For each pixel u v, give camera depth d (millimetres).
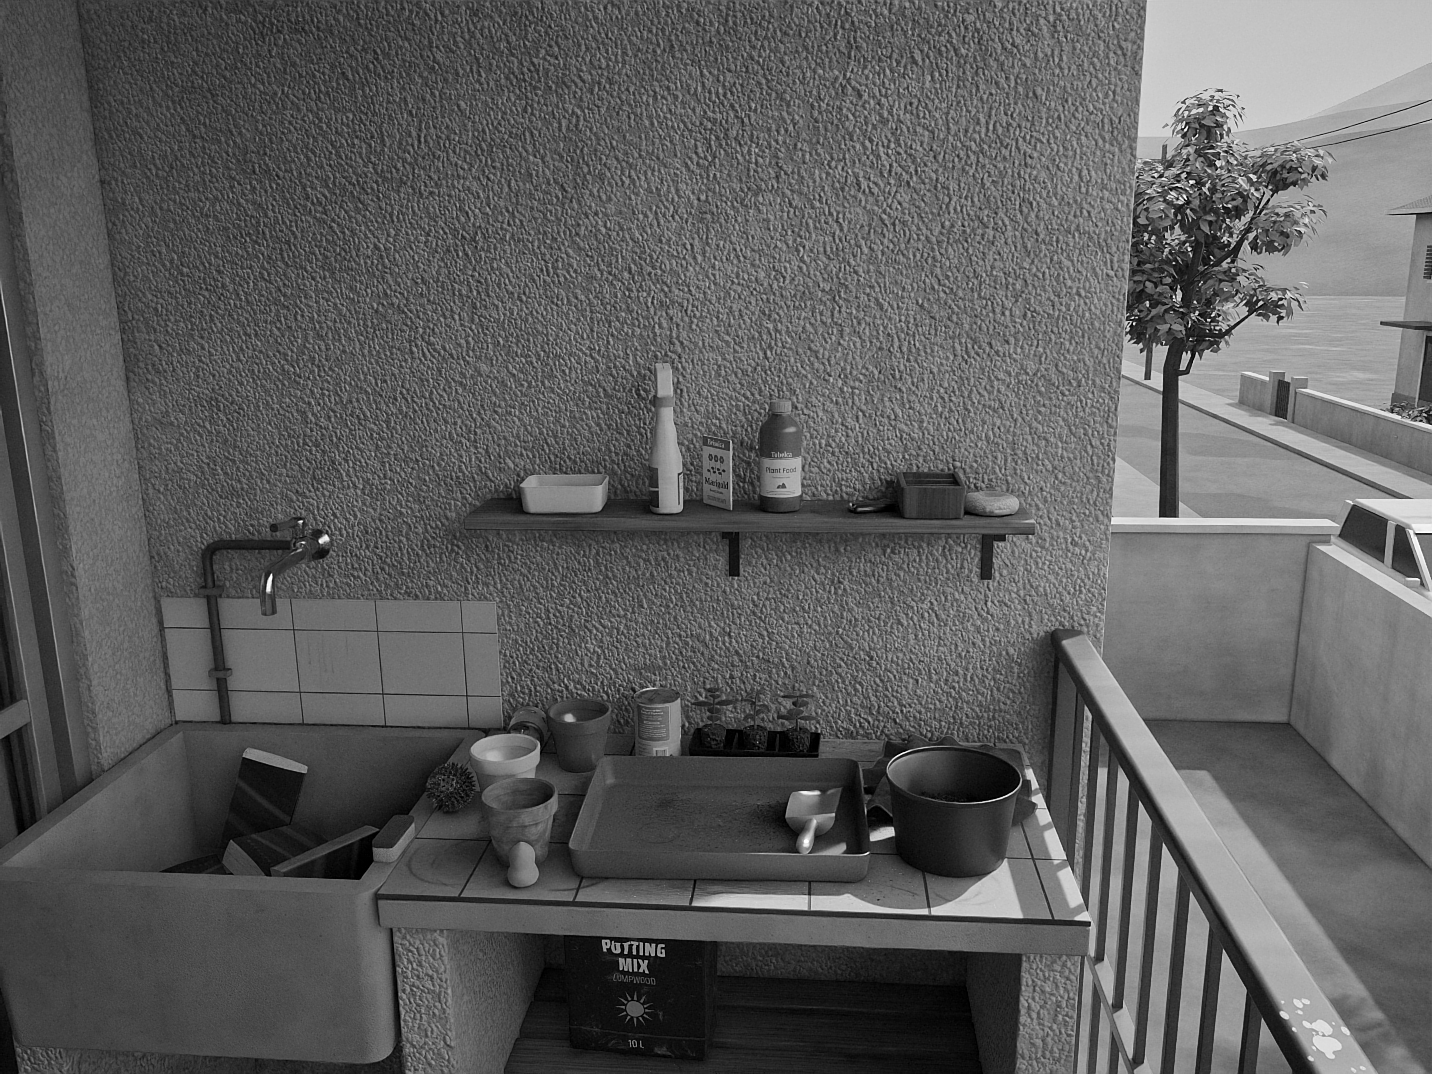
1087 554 1893
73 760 1879
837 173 1789
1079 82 1728
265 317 1923
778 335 1855
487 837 1673
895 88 1753
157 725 2074
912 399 1859
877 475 1893
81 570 1858
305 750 2052
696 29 1758
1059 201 1769
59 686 1849
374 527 1993
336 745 2045
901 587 1934
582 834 1640
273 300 1915
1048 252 1788
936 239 1798
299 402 1952
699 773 1825
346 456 1967
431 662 2036
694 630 1984
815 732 1947
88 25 1838
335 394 1944
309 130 1845
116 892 1566
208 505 2011
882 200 1792
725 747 1959
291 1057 1616
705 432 1902
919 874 1560
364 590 2022
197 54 1833
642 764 1829
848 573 1936
